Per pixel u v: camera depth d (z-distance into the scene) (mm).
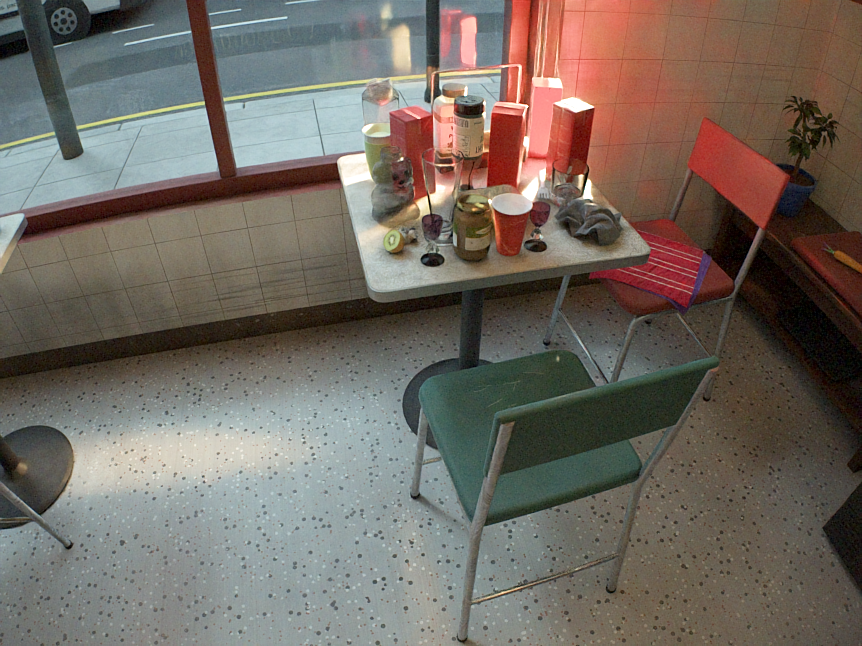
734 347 2027
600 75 1711
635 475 1096
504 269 1144
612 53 1666
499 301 2232
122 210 1715
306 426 1796
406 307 2173
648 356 2002
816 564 1378
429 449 1729
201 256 1831
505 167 1320
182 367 1988
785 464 1636
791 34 1710
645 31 1633
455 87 1353
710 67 1755
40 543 1456
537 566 1444
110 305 1864
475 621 1339
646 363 1977
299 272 1963
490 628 1325
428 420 1218
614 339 2069
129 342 1985
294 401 1872
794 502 1533
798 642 1223
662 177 2026
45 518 1519
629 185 2020
